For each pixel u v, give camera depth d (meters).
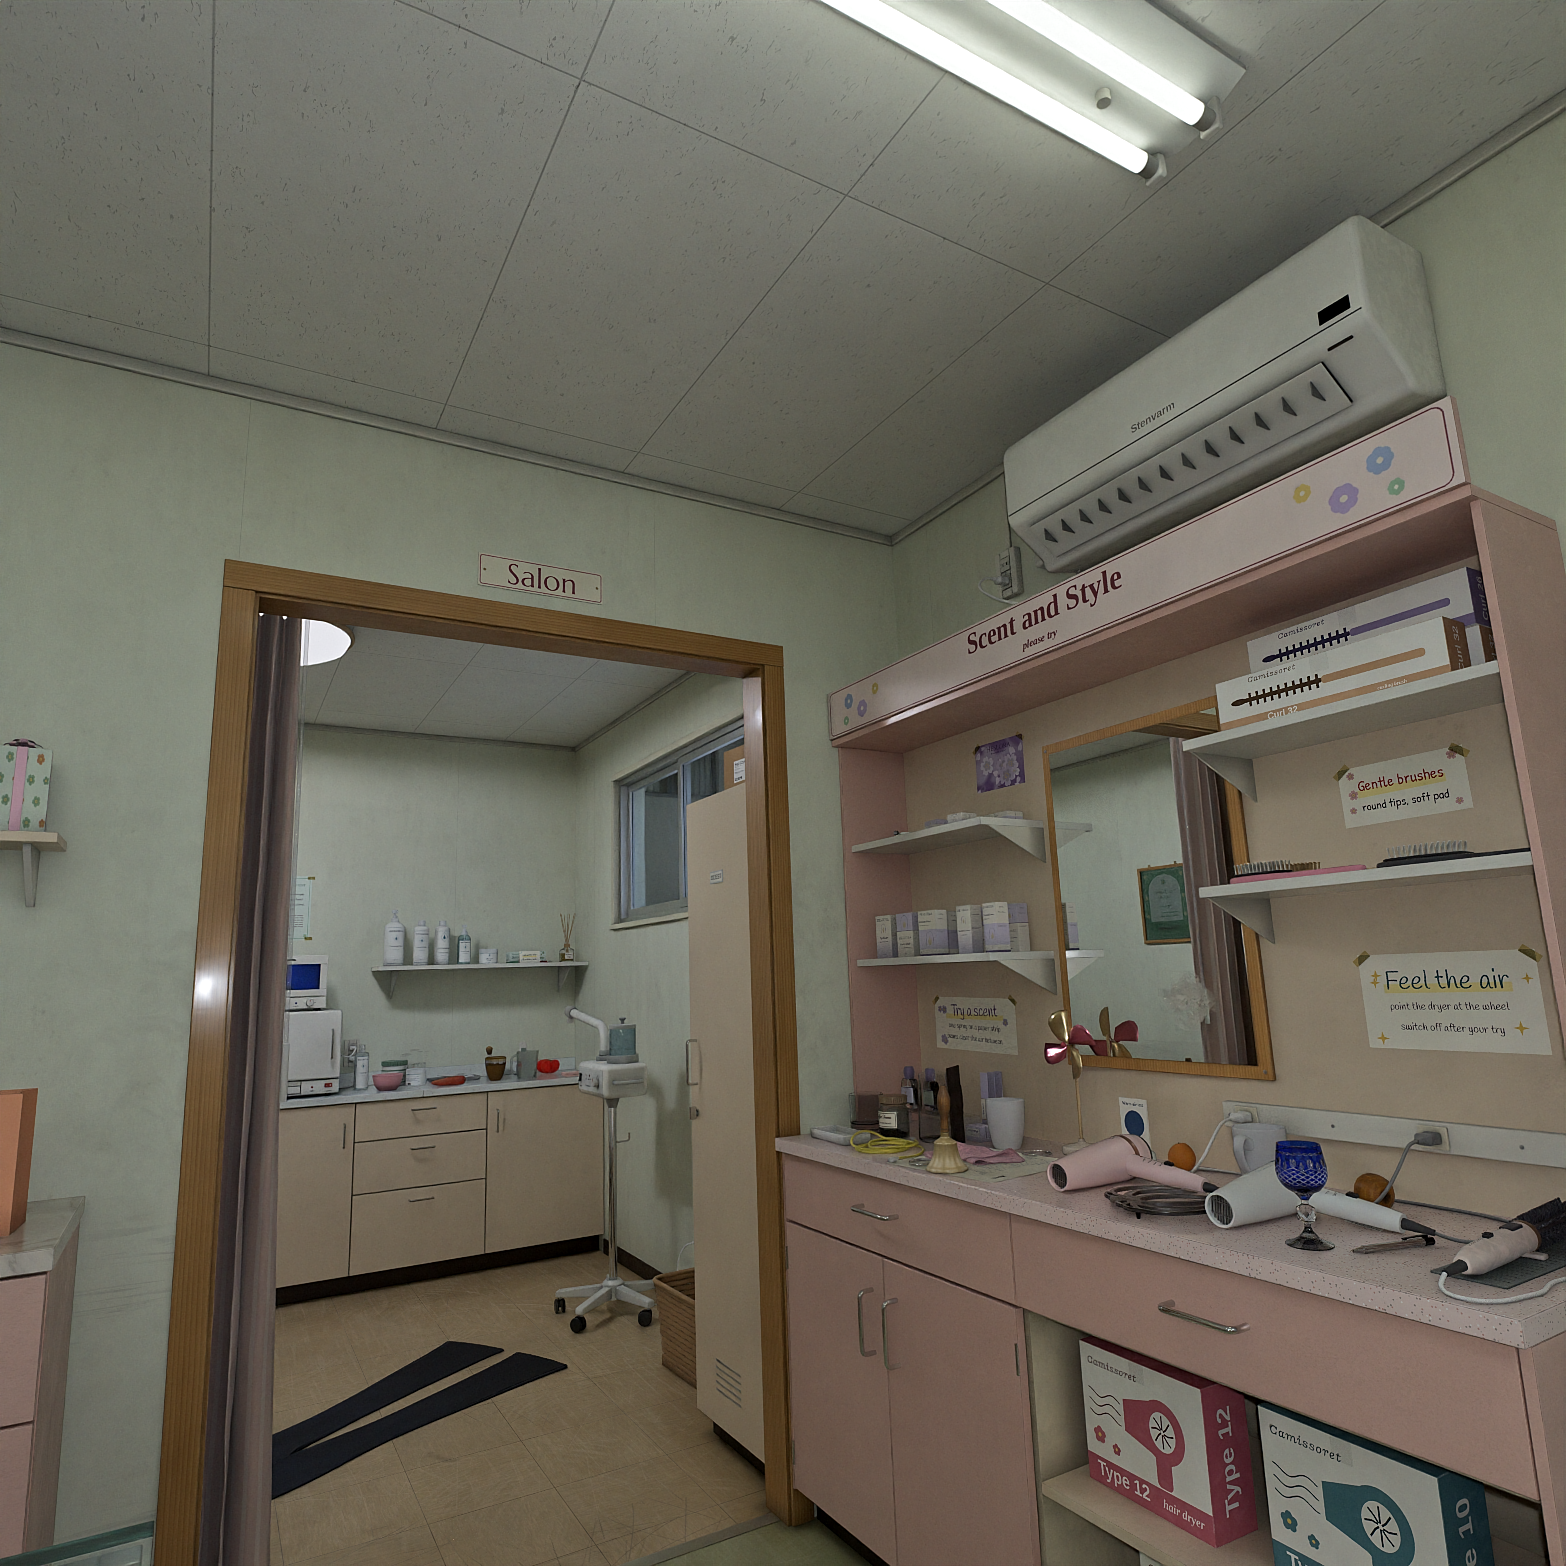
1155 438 1.833
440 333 1.929
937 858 2.612
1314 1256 1.279
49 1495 1.509
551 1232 4.440
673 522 2.547
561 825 5.255
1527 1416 1.034
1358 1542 1.266
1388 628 1.555
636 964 4.427
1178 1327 1.402
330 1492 2.445
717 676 3.888
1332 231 1.557
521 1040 4.952
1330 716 1.526
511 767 5.174
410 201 1.601
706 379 2.110
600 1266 4.328
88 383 1.927
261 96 1.401
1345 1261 1.253
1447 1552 1.173
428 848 4.890
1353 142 1.547
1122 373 1.914
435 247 1.703
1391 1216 1.364
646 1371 3.145
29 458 1.854
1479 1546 1.202
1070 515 2.049
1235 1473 1.466
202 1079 1.810
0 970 1.699
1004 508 2.483
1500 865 1.298
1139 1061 1.996
